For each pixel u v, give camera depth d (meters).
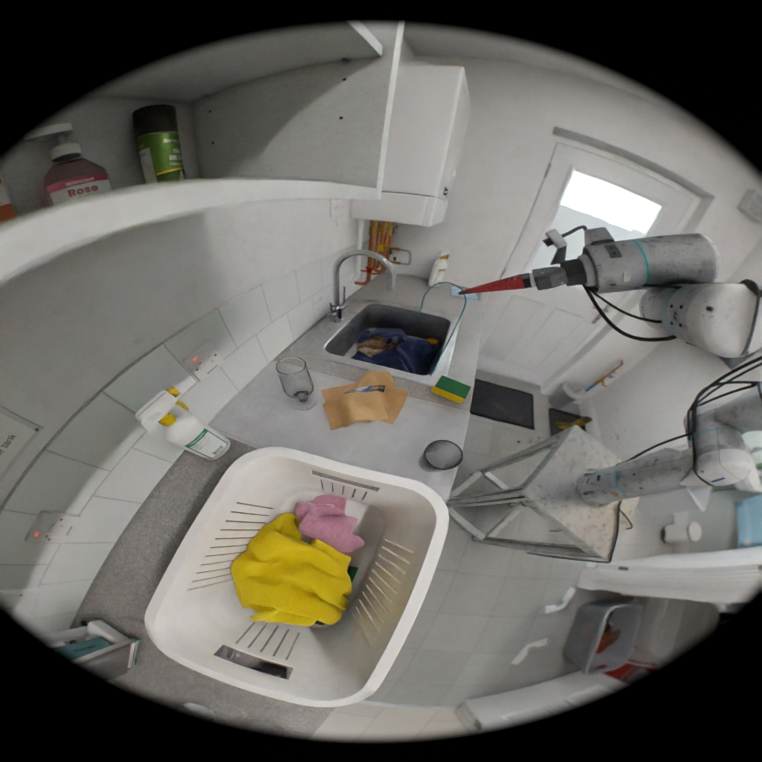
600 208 0.667
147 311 0.300
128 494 0.330
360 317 1.014
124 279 0.235
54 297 0.152
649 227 0.606
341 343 0.928
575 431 0.639
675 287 0.156
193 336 0.412
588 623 0.437
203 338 0.440
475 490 1.249
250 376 0.657
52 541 0.141
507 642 0.501
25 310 0.122
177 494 0.403
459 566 0.906
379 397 0.609
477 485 1.273
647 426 0.995
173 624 0.121
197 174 0.197
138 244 0.222
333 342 0.854
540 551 0.563
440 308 1.061
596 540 0.375
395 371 0.730
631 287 0.219
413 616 0.166
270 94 0.086
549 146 0.486
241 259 0.432
